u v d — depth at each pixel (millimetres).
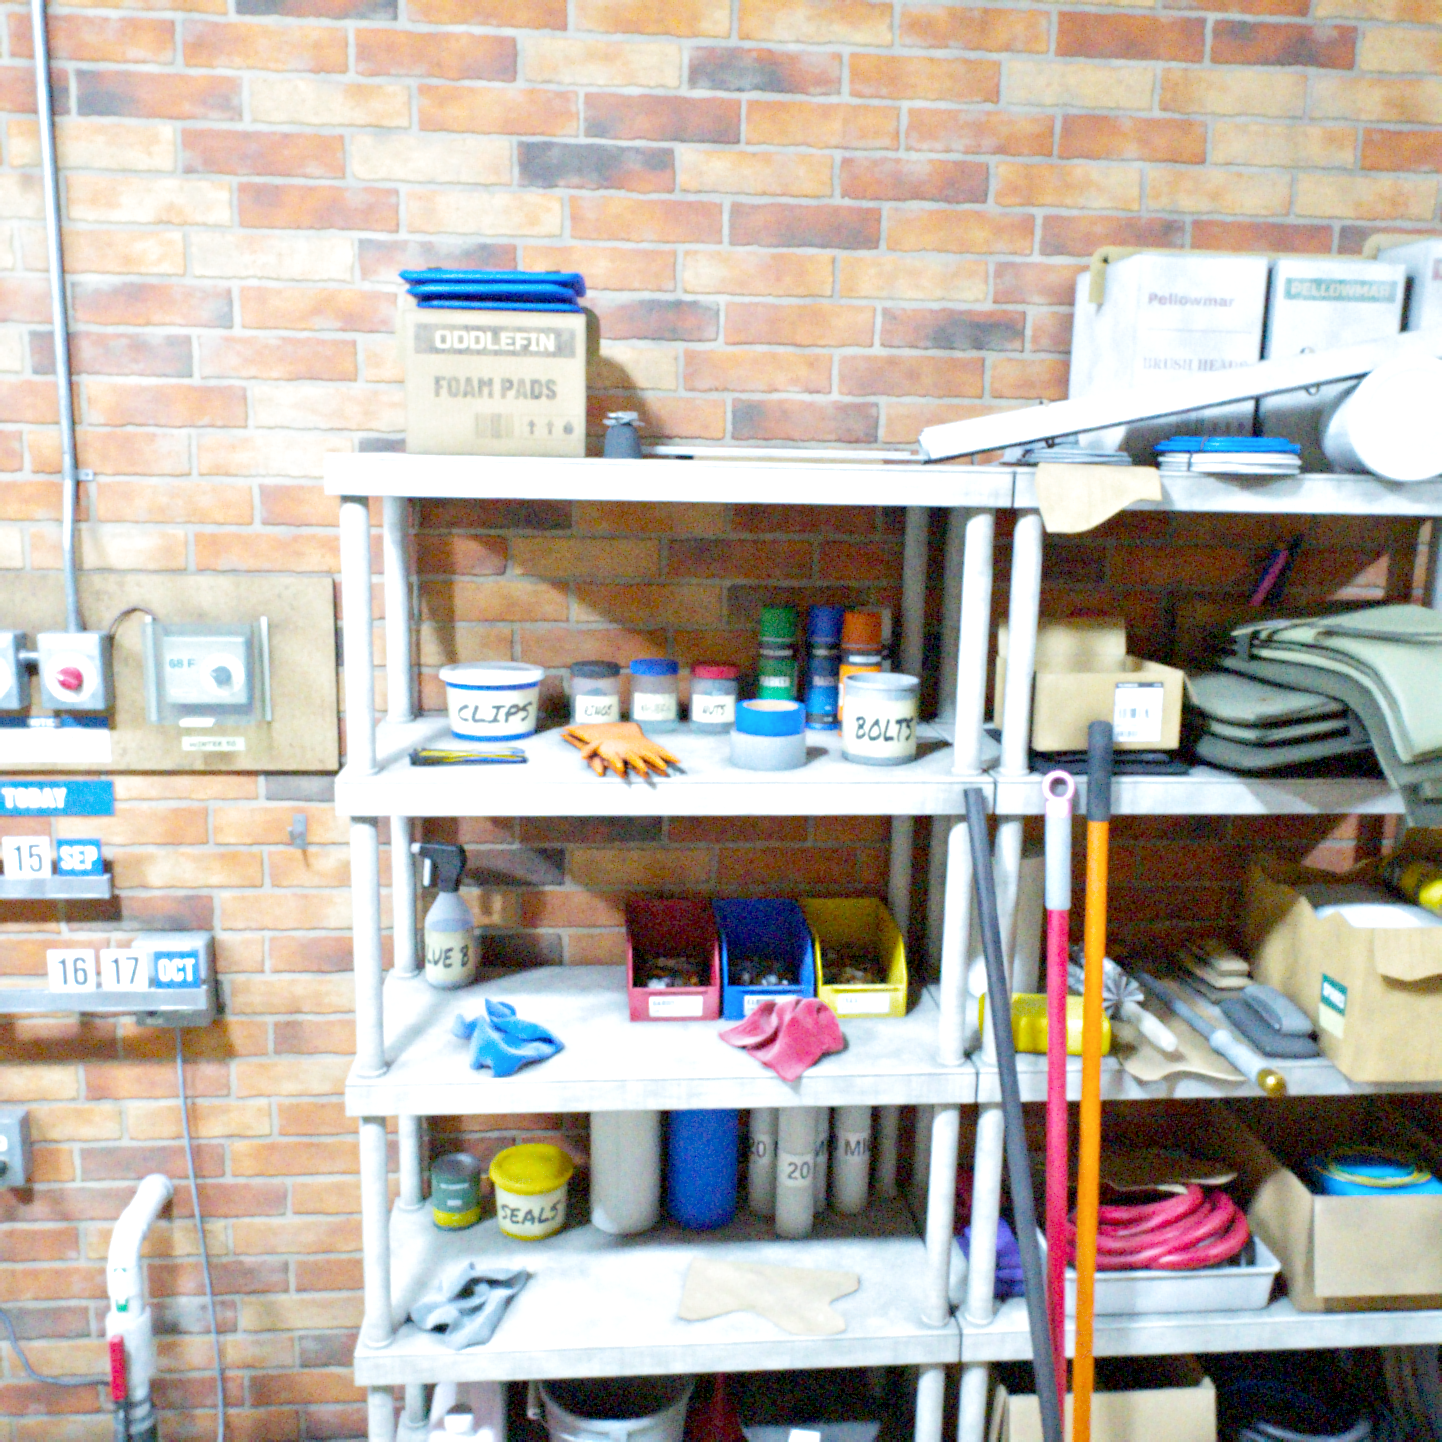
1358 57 2217
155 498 2182
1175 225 2243
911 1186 2493
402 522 2167
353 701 1838
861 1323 2107
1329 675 1907
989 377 2263
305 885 2325
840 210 2191
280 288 2138
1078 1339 1985
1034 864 2219
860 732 1988
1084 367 2185
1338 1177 2209
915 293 2226
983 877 1890
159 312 2129
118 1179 2397
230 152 2094
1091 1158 1956
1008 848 1963
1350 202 2261
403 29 2082
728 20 2121
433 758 1923
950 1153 2048
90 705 2171
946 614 2278
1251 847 2468
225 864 2306
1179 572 2357
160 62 2061
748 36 2128
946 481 1839
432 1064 1989
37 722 2217
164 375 2147
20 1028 2329
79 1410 2475
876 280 2217
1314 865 2486
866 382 2247
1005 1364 2456
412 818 2267
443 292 1816
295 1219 2441
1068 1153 2463
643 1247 2296
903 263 2216
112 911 2304
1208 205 2241
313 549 2219
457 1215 2326
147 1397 2278
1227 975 2289
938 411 2267
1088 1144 1955
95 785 2258
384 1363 2016
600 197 2154
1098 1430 2148
